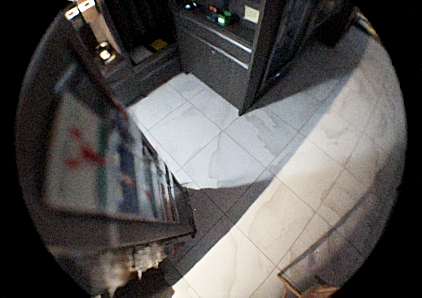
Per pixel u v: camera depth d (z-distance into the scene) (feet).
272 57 4.875
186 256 4.519
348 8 6.665
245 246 4.621
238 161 5.789
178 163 5.779
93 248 0.613
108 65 5.160
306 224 4.835
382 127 6.363
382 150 5.877
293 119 6.549
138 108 6.874
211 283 4.200
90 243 0.606
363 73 7.877
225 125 6.454
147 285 2.826
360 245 4.424
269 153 5.911
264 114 6.667
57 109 0.642
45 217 0.432
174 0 4.952
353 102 6.960
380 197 5.062
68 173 0.591
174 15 5.474
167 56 6.549
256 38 3.852
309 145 6.031
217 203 5.177
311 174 5.540
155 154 2.144
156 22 5.480
